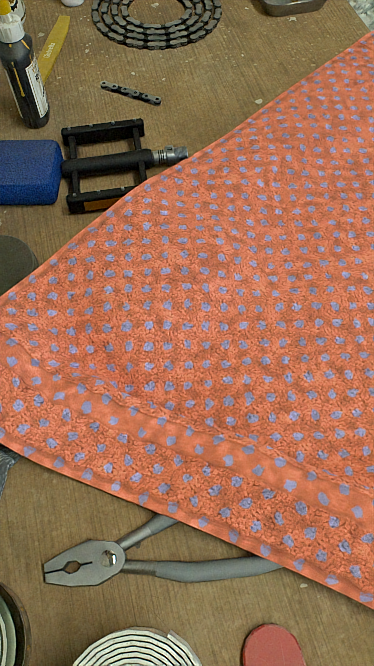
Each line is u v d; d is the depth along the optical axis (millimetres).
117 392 344
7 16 415
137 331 367
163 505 319
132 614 302
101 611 303
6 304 372
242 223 427
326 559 296
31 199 441
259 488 313
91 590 309
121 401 341
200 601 305
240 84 530
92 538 323
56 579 303
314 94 512
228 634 297
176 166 451
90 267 389
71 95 524
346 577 292
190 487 323
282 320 386
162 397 362
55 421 338
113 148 487
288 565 301
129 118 506
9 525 327
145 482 331
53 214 448
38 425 335
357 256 419
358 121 494
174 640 245
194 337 375
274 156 464
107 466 337
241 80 533
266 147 469
